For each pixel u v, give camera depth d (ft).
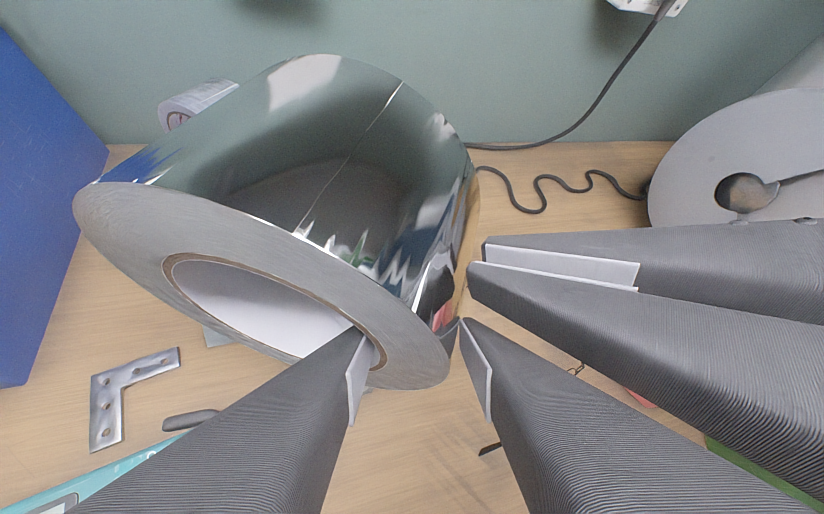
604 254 0.249
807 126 0.837
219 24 0.972
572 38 1.273
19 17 0.858
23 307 0.759
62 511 0.564
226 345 0.860
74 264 0.914
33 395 0.729
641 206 1.541
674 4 1.096
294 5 0.973
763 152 0.927
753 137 0.945
